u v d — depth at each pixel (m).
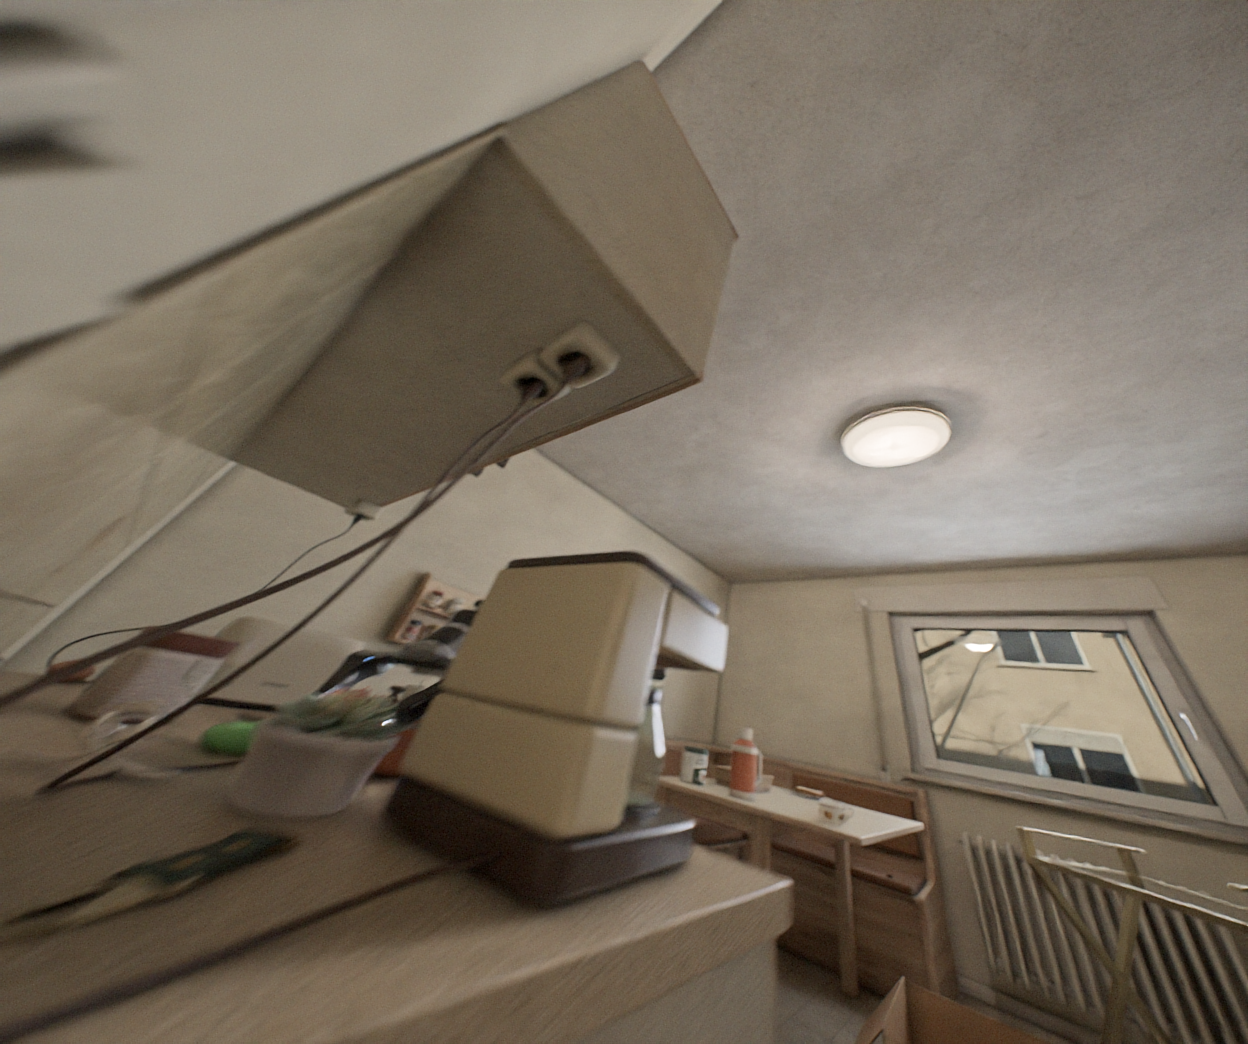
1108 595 2.315
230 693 0.744
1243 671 1.899
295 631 0.293
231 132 0.112
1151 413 1.477
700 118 0.973
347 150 0.169
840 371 1.543
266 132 0.123
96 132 0.076
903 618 2.926
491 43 0.188
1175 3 0.729
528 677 0.336
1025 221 1.043
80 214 0.077
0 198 0.066
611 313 0.439
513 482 2.207
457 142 0.270
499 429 0.668
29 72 0.061
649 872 0.307
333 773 0.316
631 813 0.347
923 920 1.677
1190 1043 1.401
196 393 0.272
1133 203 0.977
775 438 1.942
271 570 1.358
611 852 0.275
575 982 0.196
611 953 0.214
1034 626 2.476
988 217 1.049
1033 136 0.906
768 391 1.691
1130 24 0.756
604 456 2.325
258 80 0.104
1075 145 0.907
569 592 0.377
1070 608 2.372
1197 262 1.058
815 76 0.881
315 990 0.148
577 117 0.418
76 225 0.079
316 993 0.147
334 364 0.593
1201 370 1.307
